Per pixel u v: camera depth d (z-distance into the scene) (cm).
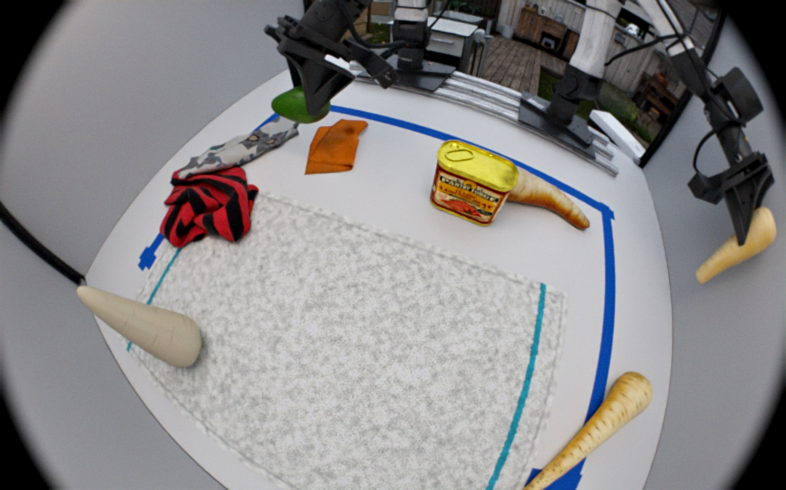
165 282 28.3
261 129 42.7
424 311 28.3
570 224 35.6
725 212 16.7
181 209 32.5
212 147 42.0
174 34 25.7
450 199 32.7
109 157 26.9
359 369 25.0
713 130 11.5
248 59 48.2
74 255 23.9
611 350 25.6
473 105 49.5
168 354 18.6
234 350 25.0
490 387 24.2
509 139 45.3
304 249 31.6
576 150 44.9
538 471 19.0
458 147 30.5
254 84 55.2
